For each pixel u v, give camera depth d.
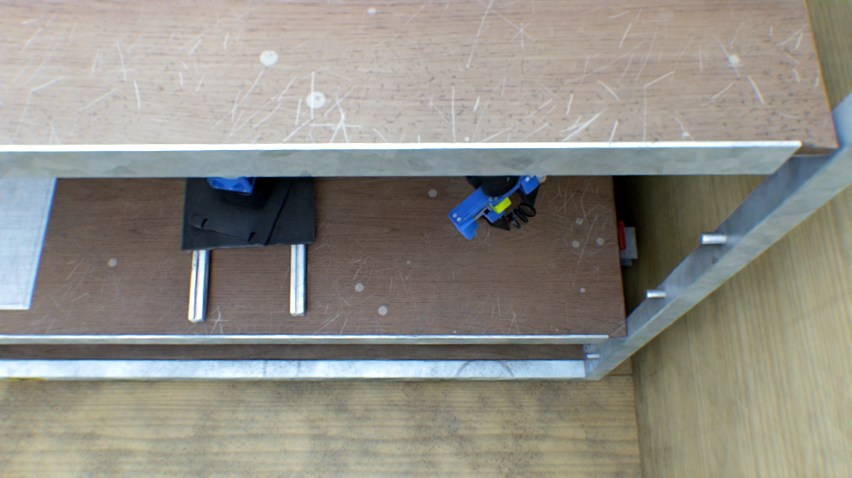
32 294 1.092
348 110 0.507
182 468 1.523
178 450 1.537
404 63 0.520
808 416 0.814
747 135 0.493
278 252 1.108
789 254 0.858
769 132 0.493
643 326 0.978
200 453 1.533
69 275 1.102
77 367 1.405
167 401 1.574
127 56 0.527
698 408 1.165
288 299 1.081
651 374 1.427
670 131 0.495
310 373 1.391
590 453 1.517
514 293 1.077
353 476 1.510
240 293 1.086
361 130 0.501
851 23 0.726
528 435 1.532
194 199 1.115
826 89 0.774
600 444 1.523
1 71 0.524
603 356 1.219
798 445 0.837
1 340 1.078
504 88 0.510
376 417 1.553
